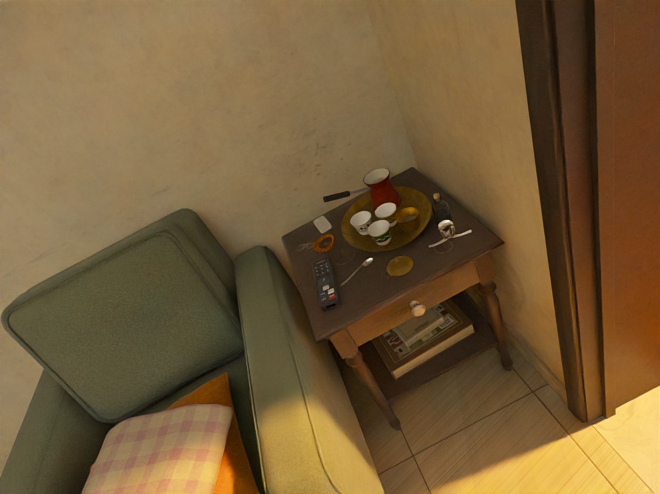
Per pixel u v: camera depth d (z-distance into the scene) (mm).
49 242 1214
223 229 1342
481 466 1160
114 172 1164
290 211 1375
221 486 838
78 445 1096
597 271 808
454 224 1080
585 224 737
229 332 1156
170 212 1266
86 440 1128
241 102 1162
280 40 1110
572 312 871
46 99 1036
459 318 1295
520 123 715
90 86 1047
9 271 1225
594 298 856
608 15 534
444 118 1005
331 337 1018
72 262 1262
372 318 1018
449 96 920
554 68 571
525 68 608
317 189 1362
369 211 1270
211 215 1307
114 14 988
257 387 887
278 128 1226
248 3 1049
